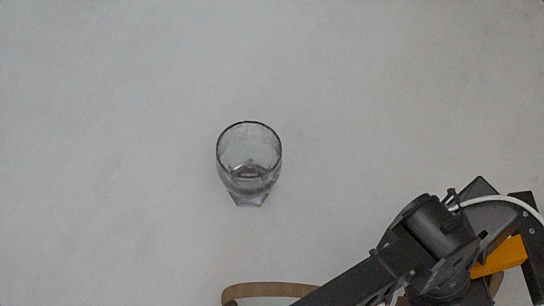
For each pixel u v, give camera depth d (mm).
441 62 1359
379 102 1325
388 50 1368
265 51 1364
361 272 899
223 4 1403
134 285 1190
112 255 1209
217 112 1314
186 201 1248
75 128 1299
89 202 1245
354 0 1410
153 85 1334
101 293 1184
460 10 1405
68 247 1213
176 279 1195
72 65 1349
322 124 1307
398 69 1352
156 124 1303
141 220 1234
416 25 1390
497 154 1288
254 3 1405
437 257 940
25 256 1206
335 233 1229
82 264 1202
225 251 1215
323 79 1342
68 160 1274
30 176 1262
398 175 1271
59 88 1330
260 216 1239
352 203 1250
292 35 1378
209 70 1347
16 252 1208
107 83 1334
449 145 1294
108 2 1404
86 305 1176
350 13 1399
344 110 1318
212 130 1300
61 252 1210
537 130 1307
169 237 1223
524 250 1063
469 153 1288
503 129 1307
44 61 1352
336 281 885
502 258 1067
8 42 1367
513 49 1373
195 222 1234
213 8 1400
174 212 1240
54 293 1183
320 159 1281
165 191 1254
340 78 1343
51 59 1353
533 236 1069
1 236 1219
